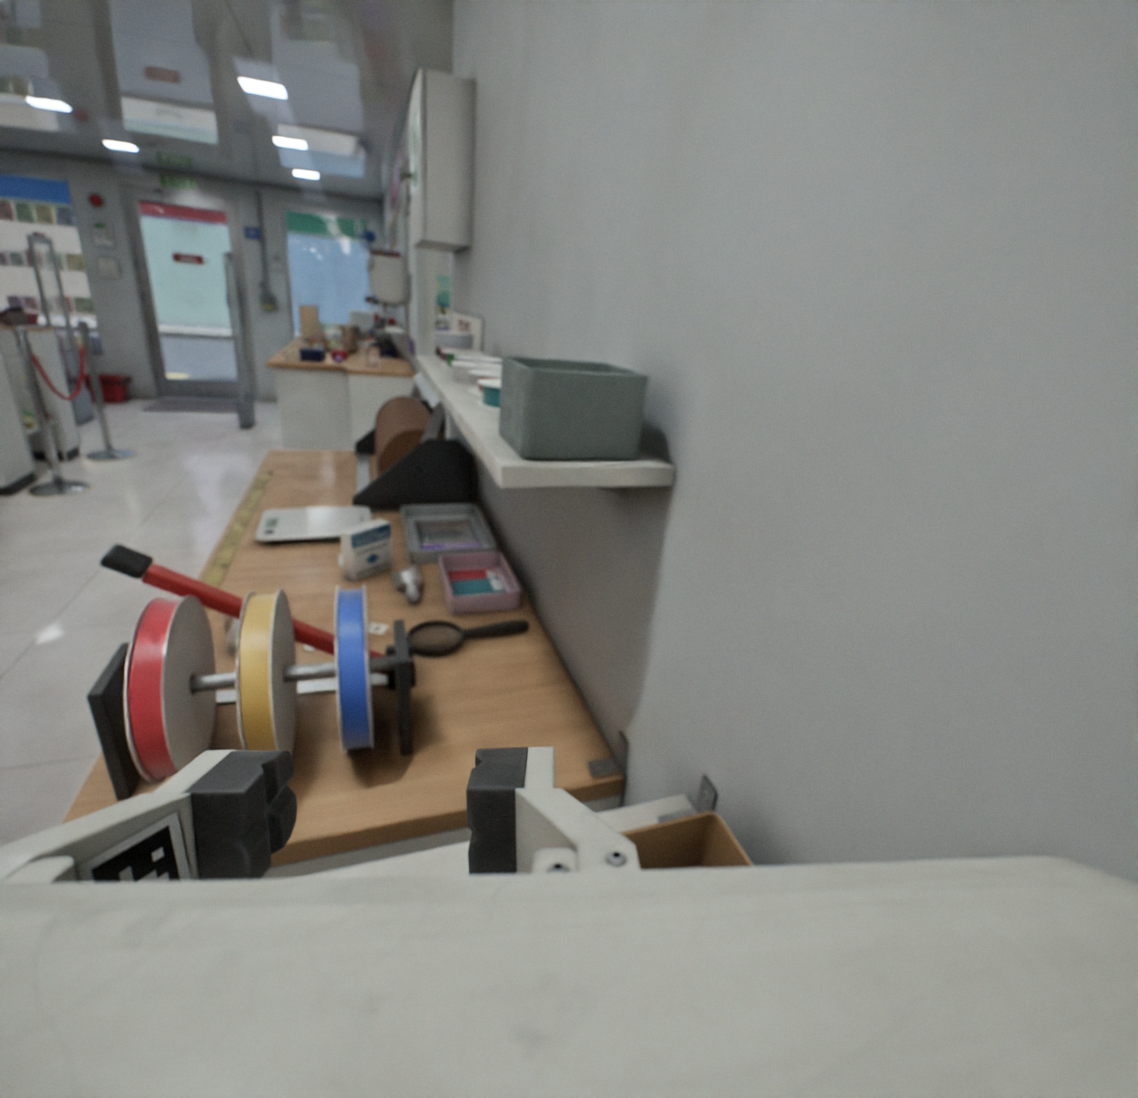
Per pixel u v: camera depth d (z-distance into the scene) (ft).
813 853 1.220
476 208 4.368
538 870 0.236
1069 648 0.747
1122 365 0.680
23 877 0.227
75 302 18.894
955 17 0.845
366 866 1.401
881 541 1.022
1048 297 0.750
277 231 20.044
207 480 13.091
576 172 2.349
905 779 0.995
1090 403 0.712
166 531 10.350
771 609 1.319
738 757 1.466
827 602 1.153
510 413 1.669
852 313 1.057
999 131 0.797
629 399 1.611
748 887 0.192
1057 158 0.732
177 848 0.291
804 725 1.231
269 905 0.181
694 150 1.523
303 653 2.647
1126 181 0.665
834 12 1.059
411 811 1.900
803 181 1.156
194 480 13.008
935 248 0.896
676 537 1.718
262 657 1.746
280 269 20.507
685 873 0.202
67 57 8.821
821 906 0.183
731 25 1.348
